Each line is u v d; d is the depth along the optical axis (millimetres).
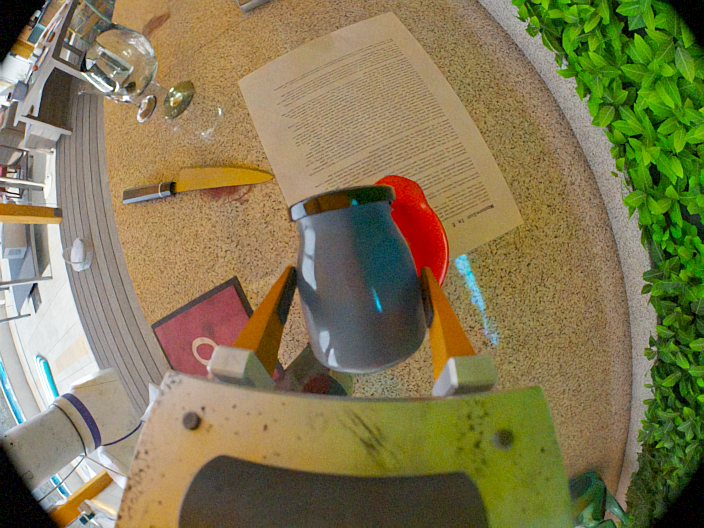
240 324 357
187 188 351
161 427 54
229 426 58
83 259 1383
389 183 252
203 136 354
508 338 323
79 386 337
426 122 321
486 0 277
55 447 183
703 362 119
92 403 334
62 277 1585
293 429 59
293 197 343
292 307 351
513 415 58
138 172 372
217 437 55
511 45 297
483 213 320
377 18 317
